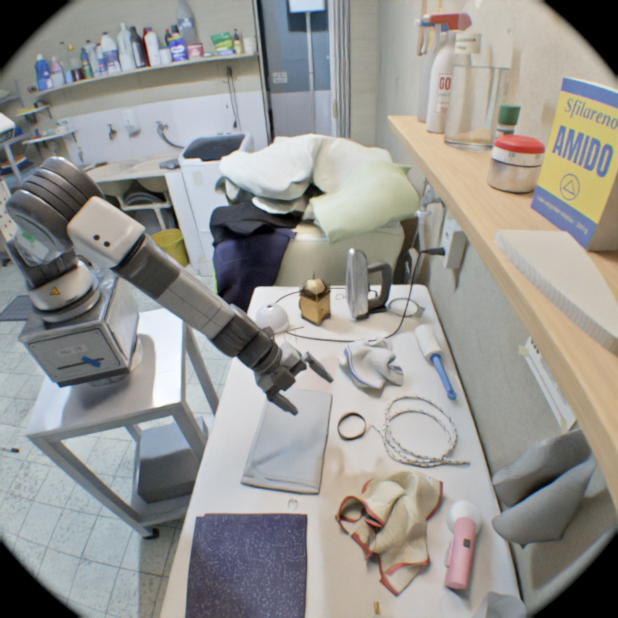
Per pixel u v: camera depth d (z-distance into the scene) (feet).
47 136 8.774
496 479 1.534
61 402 2.739
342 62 7.921
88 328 2.381
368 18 7.297
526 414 1.850
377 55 7.793
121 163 9.601
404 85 4.951
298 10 9.326
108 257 1.369
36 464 5.156
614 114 0.730
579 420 0.569
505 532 1.486
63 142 9.535
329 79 10.957
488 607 1.546
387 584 1.707
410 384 2.817
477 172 1.513
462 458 2.274
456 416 2.544
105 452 5.357
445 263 2.960
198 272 9.700
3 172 9.014
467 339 2.803
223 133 9.231
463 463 2.227
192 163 7.496
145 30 7.426
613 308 0.665
